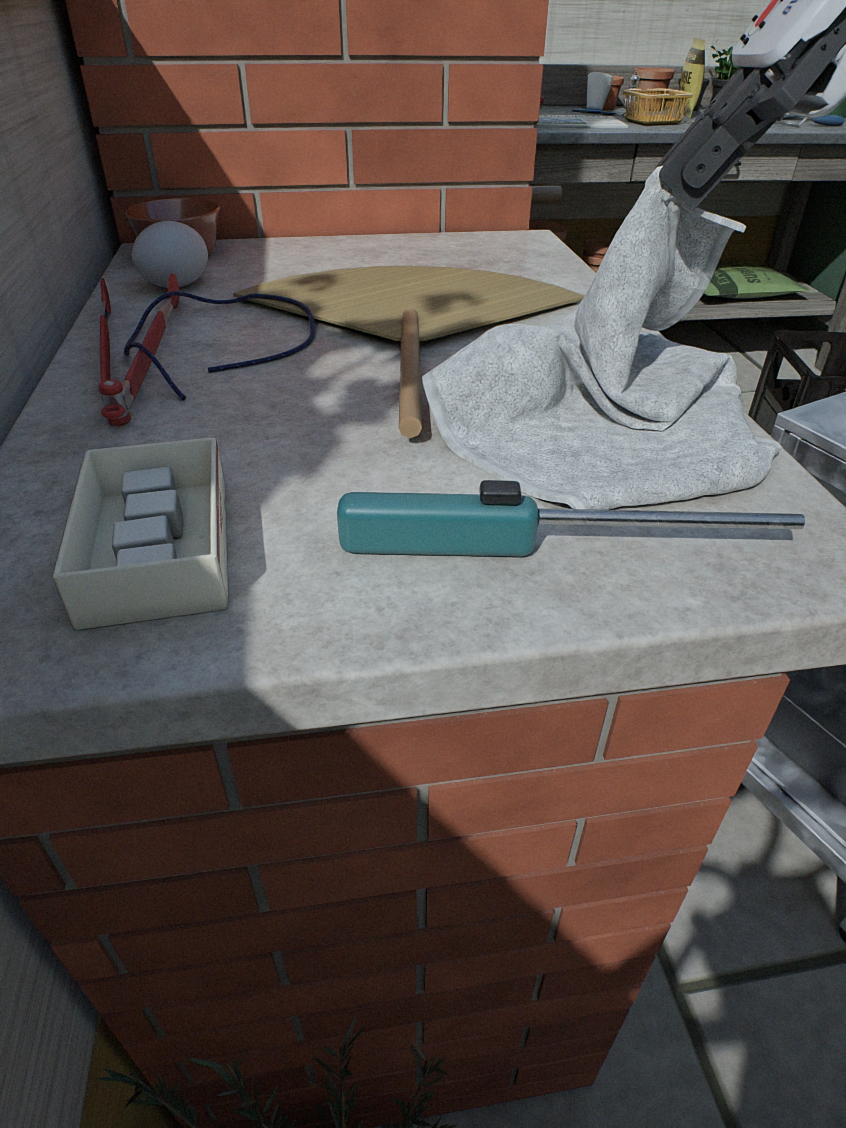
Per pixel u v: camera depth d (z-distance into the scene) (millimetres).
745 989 1039
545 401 516
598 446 494
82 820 424
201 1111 769
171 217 852
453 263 832
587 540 423
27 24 667
